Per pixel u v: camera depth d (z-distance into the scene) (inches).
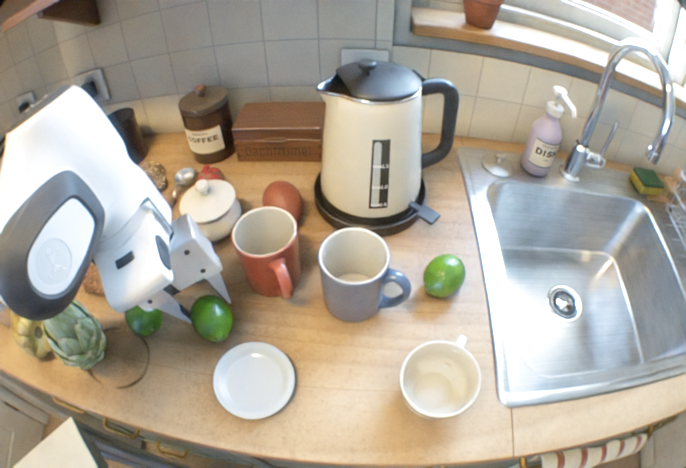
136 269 10.96
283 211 18.80
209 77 26.15
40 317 7.87
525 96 25.27
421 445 14.99
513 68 23.58
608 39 22.84
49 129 7.51
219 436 15.21
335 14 22.01
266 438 15.28
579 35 23.30
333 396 16.64
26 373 15.92
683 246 21.97
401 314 19.32
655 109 22.66
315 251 21.92
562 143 28.06
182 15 21.70
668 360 15.84
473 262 21.30
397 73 17.89
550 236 29.20
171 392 16.44
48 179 7.74
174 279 14.82
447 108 20.40
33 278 7.22
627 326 24.84
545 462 16.86
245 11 21.83
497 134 28.51
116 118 24.96
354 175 19.95
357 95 16.75
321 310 19.53
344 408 16.26
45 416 43.16
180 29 22.63
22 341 14.44
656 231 23.07
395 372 17.34
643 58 22.62
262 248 21.04
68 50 22.47
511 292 27.66
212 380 16.99
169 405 16.00
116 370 16.92
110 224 10.60
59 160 8.06
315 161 26.89
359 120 17.59
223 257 21.70
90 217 8.99
